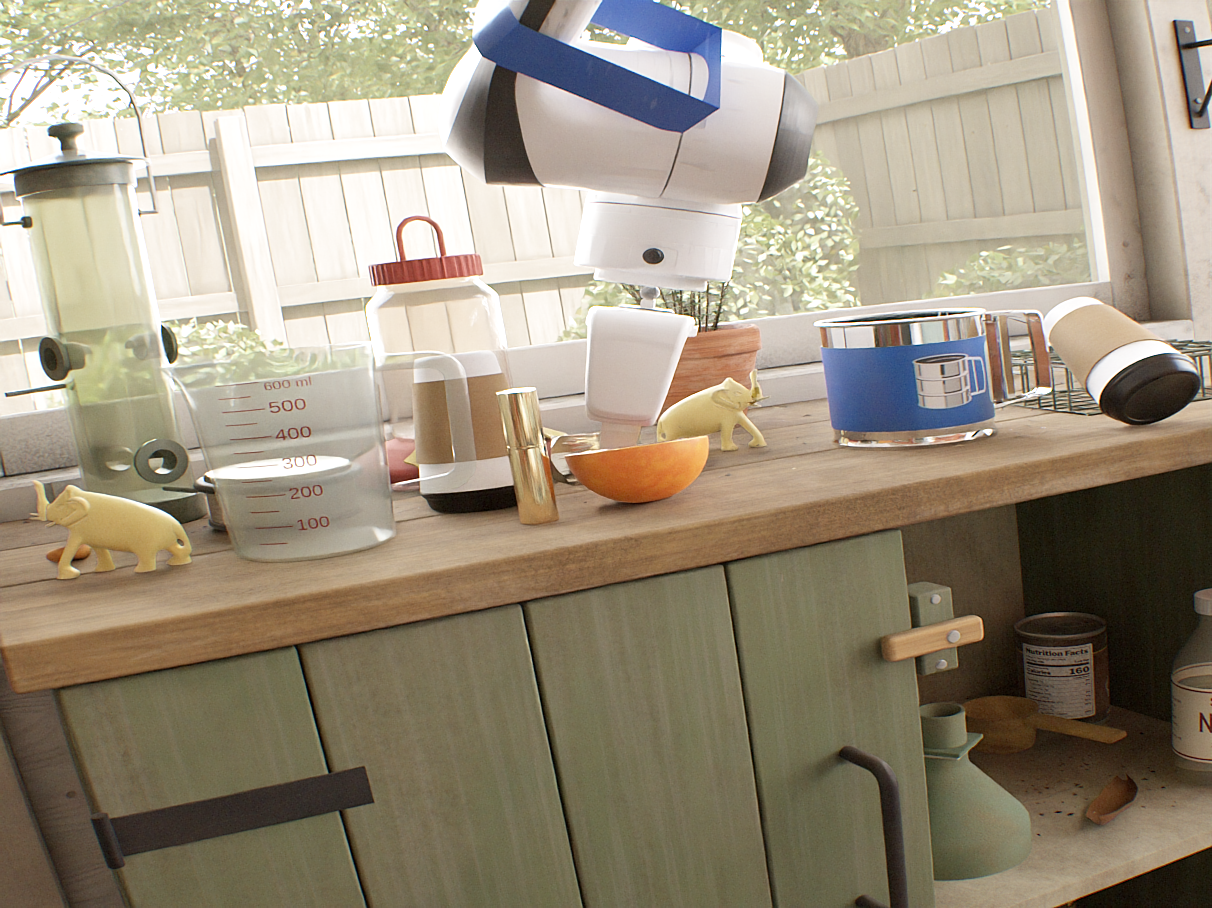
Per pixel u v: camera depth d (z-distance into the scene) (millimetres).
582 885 690
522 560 637
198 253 1036
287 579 632
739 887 728
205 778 602
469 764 653
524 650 656
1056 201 1360
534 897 679
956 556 1236
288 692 612
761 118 662
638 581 676
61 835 991
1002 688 1278
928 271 1308
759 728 717
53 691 589
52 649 557
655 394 727
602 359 726
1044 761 1086
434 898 656
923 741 918
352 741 628
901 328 815
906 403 825
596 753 680
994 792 919
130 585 652
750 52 744
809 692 726
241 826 610
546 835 676
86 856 1001
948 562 1233
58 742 982
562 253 1156
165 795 595
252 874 617
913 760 763
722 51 709
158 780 593
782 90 667
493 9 607
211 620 583
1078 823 960
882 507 714
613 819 690
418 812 646
